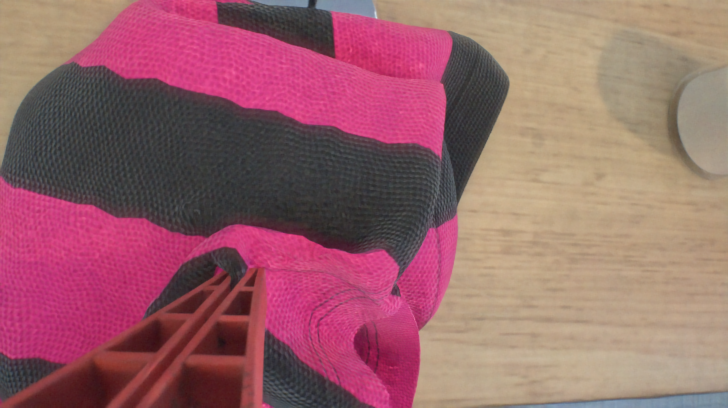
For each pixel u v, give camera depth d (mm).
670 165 238
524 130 218
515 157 216
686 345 234
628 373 224
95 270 134
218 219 125
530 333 212
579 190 223
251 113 128
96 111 126
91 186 129
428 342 200
